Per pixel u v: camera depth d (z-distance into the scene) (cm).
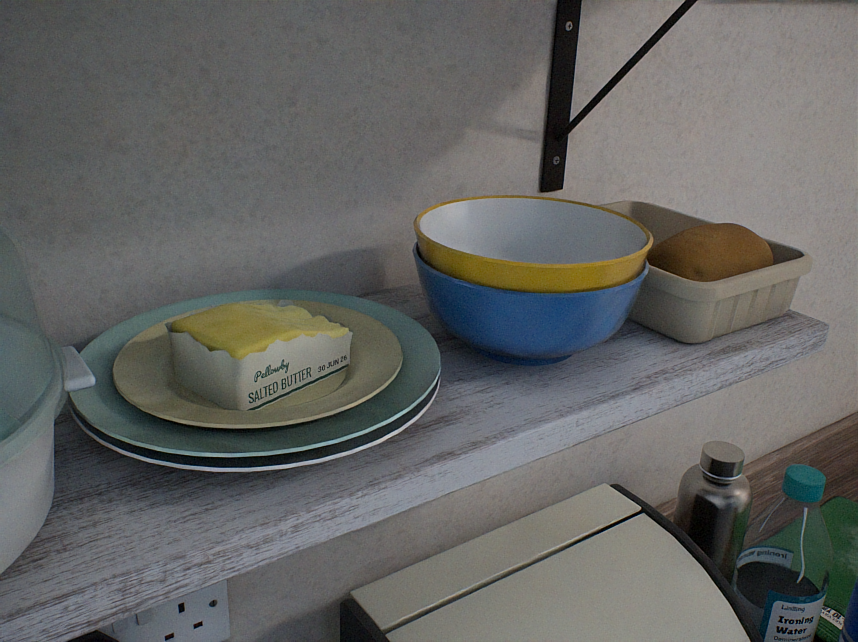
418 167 62.6
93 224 50.4
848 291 107.7
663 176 79.1
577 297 47.3
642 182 77.7
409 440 44.3
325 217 59.5
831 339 109.5
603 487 82.3
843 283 106.2
